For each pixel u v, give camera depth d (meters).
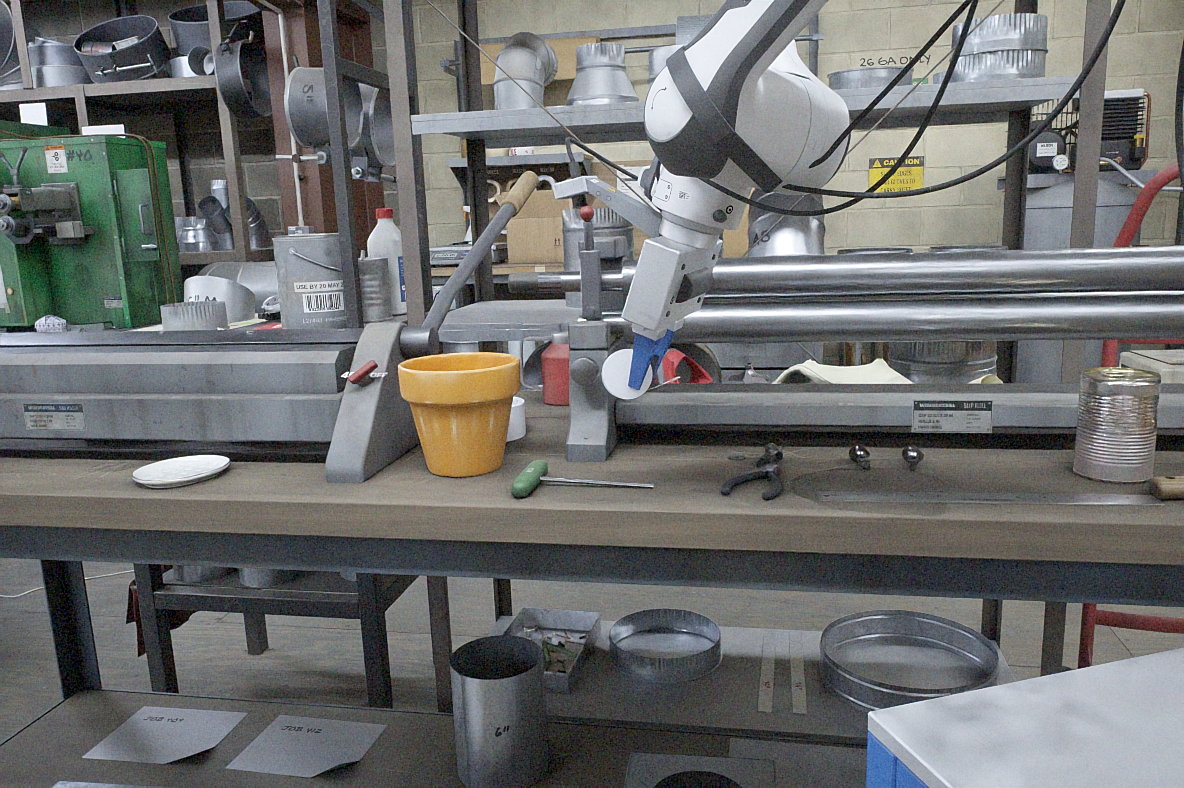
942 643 2.046
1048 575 0.872
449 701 1.870
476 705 1.425
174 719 1.705
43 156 3.346
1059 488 0.932
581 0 4.398
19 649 2.480
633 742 1.579
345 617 1.896
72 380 1.173
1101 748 0.626
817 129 0.731
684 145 0.701
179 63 4.168
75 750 1.617
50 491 1.055
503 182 4.615
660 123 0.708
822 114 0.733
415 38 4.584
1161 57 3.994
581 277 1.119
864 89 1.488
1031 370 3.816
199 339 1.227
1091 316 1.023
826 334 1.084
